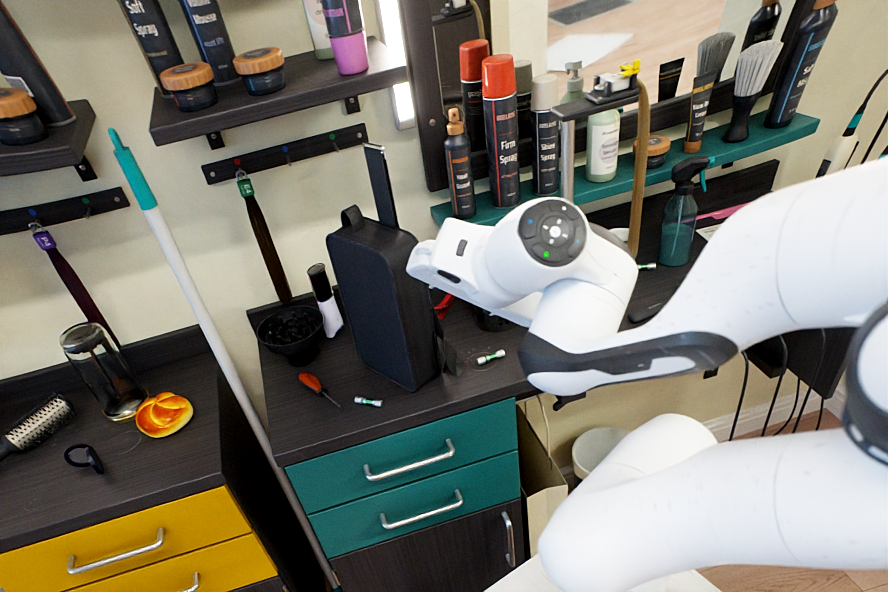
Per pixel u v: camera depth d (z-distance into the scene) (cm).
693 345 51.9
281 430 105.8
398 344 100.7
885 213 39.6
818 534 43.7
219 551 114.1
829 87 127.3
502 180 109.9
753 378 183.4
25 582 106.1
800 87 114.5
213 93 83.2
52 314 114.7
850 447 42.1
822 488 42.9
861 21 121.6
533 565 101.1
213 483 102.0
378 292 95.2
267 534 123.7
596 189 114.0
